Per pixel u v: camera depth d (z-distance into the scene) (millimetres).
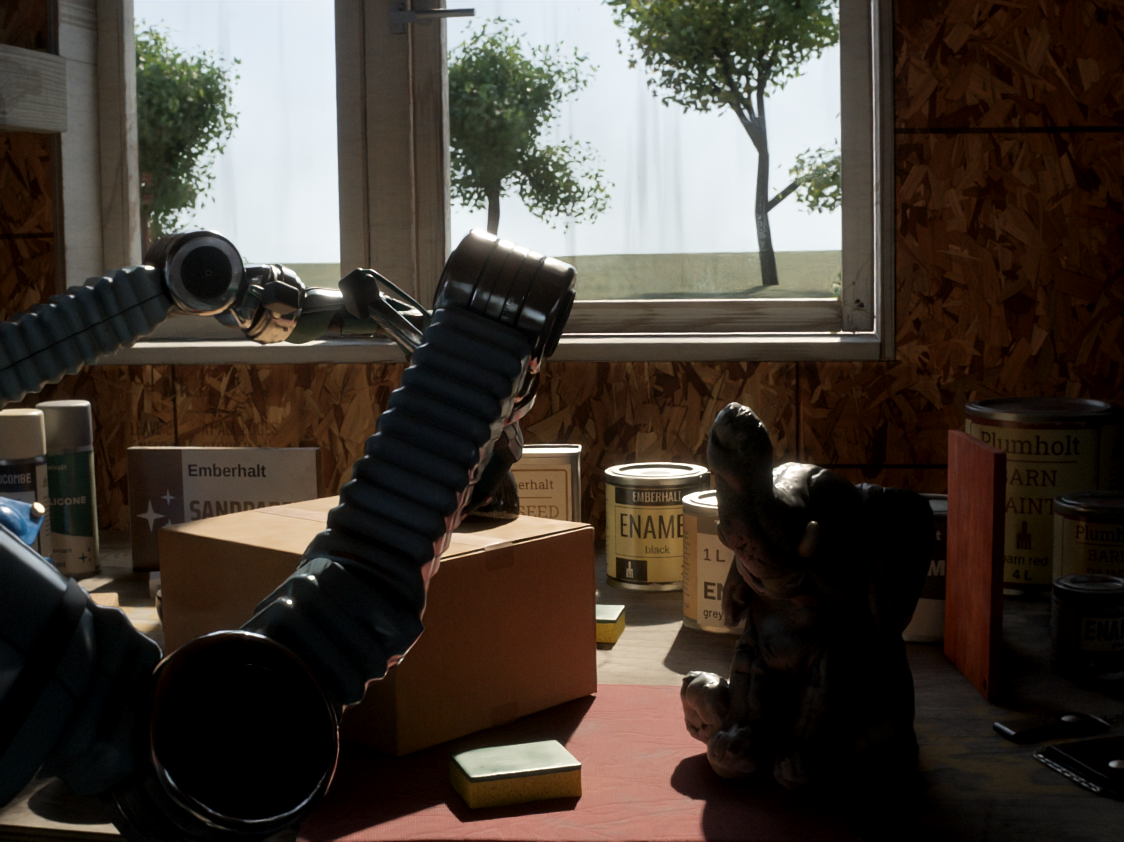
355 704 750
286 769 693
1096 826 1002
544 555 1271
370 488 802
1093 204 1876
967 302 1916
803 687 1100
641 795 1090
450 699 1203
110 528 2143
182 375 2098
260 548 1255
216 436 2101
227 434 2098
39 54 1994
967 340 1921
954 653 1398
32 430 1729
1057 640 1351
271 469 1818
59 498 1811
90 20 2159
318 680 721
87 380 2123
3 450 1718
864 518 1100
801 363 1959
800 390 1964
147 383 2108
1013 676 1355
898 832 1010
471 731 1221
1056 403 1736
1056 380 1909
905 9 1886
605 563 1869
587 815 1053
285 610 739
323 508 1427
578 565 1301
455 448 827
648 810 1061
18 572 654
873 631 1104
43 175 2099
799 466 1097
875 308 2090
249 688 699
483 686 1228
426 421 835
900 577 1116
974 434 1677
